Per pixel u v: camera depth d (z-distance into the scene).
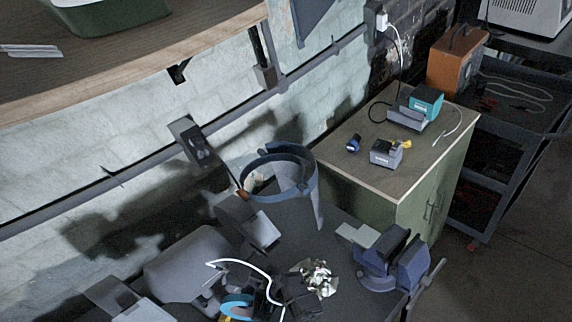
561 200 2.389
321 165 1.332
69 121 0.763
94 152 0.817
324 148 1.328
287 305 0.720
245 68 0.989
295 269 0.999
